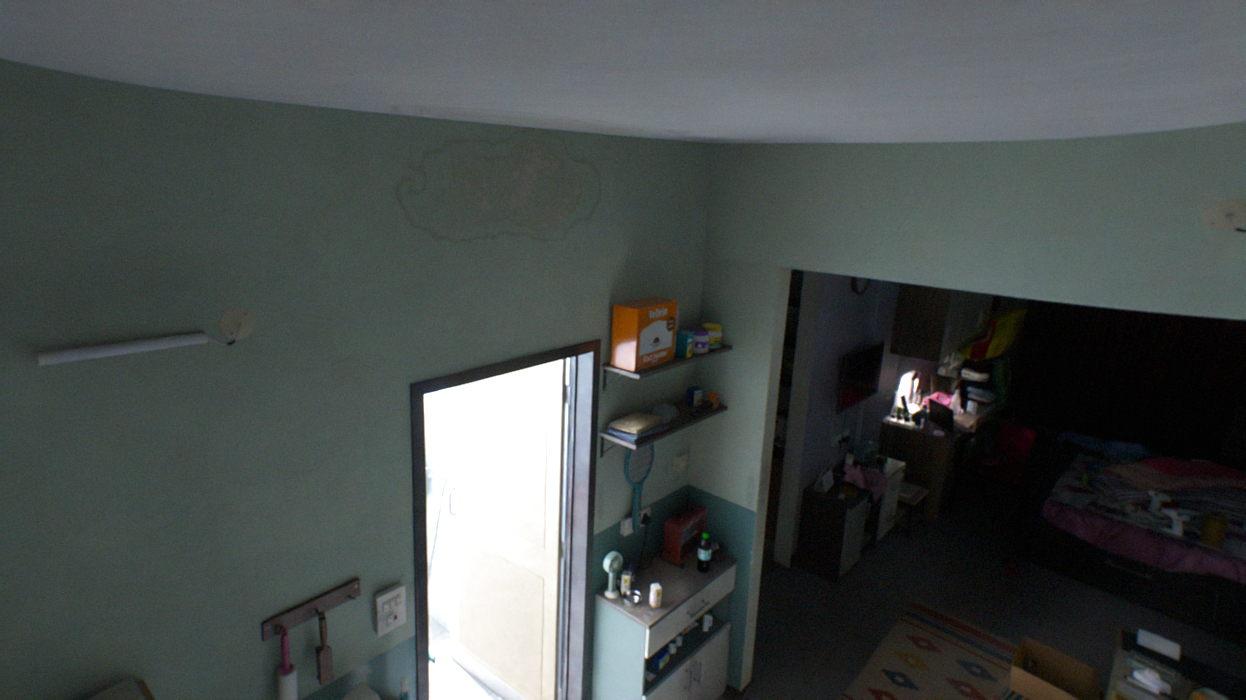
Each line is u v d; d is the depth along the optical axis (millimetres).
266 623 2027
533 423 3177
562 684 3396
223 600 1937
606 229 2823
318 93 1473
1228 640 4733
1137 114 1586
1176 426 7433
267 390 1907
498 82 1125
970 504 6111
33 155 1488
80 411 1614
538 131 2452
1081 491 5355
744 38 684
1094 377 7694
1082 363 7753
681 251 3253
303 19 683
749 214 3199
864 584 4852
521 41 743
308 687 2193
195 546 1852
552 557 3244
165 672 1874
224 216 1744
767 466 3433
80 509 1657
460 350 2375
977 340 6680
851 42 692
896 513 5703
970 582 4951
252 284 1824
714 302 3406
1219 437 7245
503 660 3634
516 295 2520
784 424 5097
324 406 2041
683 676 3351
